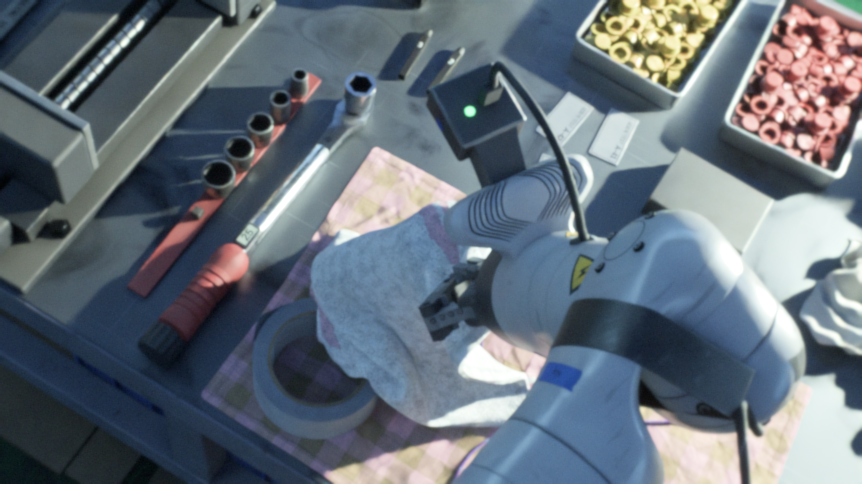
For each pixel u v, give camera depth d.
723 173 1.123
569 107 1.173
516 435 0.489
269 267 1.055
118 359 1.000
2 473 1.486
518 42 1.206
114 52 1.108
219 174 1.073
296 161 1.110
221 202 1.076
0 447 1.501
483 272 0.711
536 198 0.675
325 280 0.947
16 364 1.266
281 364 1.012
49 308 1.013
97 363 1.035
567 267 0.608
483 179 0.687
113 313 1.018
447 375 1.001
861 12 1.816
